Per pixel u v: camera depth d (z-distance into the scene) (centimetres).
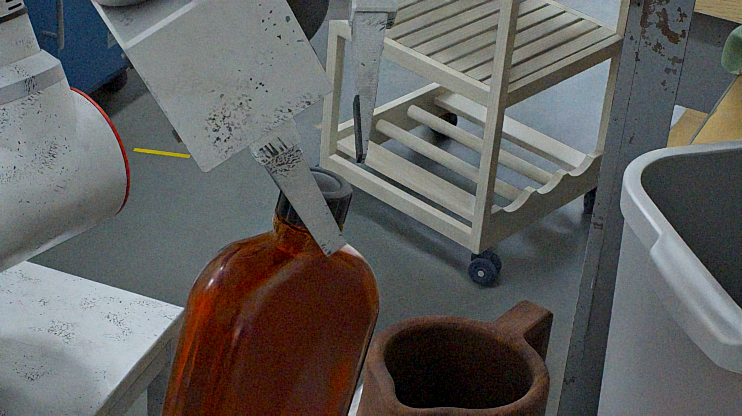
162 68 59.8
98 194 125.6
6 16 120.8
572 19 291.4
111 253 281.7
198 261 281.6
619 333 70.6
